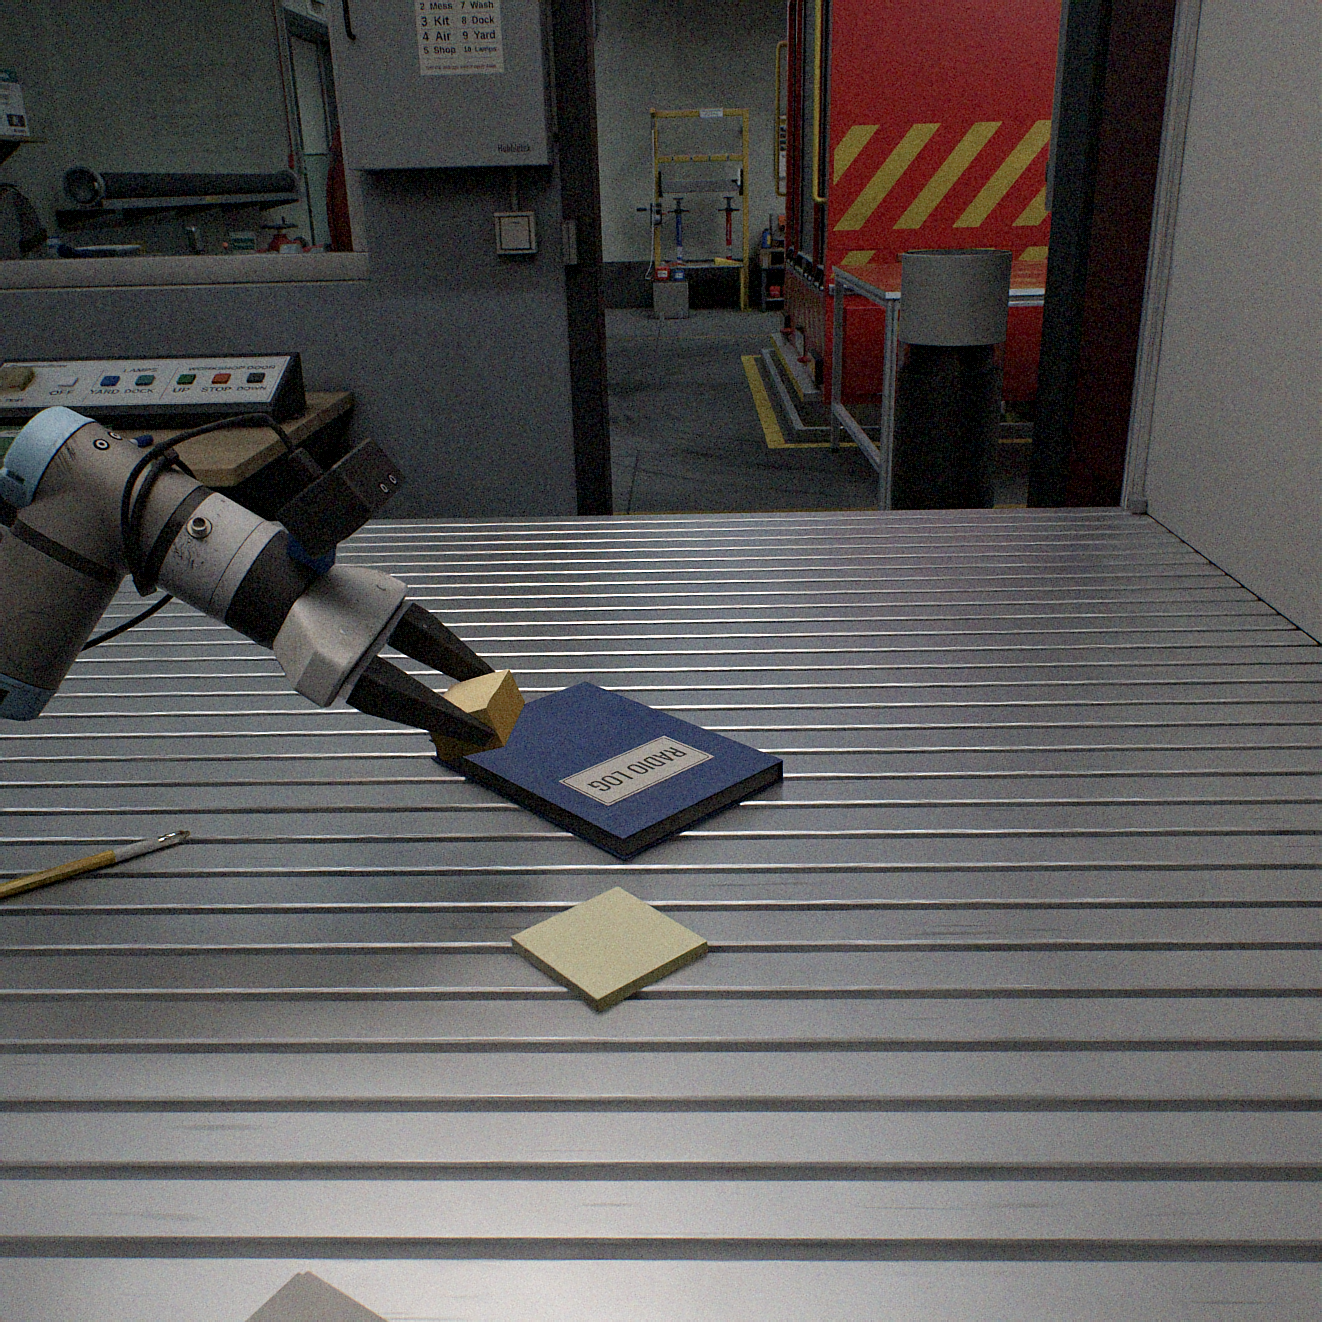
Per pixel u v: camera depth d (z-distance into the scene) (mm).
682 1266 475
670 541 1424
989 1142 532
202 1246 495
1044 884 722
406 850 778
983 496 2861
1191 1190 504
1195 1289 460
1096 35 2280
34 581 651
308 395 2489
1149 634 1103
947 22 5083
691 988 639
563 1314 457
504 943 681
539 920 700
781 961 658
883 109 5206
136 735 956
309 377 2532
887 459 4100
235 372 2254
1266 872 728
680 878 739
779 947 676
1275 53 1139
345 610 689
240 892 736
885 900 711
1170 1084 563
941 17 5077
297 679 655
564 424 2558
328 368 2525
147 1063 594
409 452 2585
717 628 1146
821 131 5850
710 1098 563
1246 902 704
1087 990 632
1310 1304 453
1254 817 790
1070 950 671
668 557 1364
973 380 2742
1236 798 816
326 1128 550
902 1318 451
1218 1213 493
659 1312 456
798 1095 562
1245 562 1217
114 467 660
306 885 742
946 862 748
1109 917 689
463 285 2461
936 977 642
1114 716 940
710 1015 617
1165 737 904
